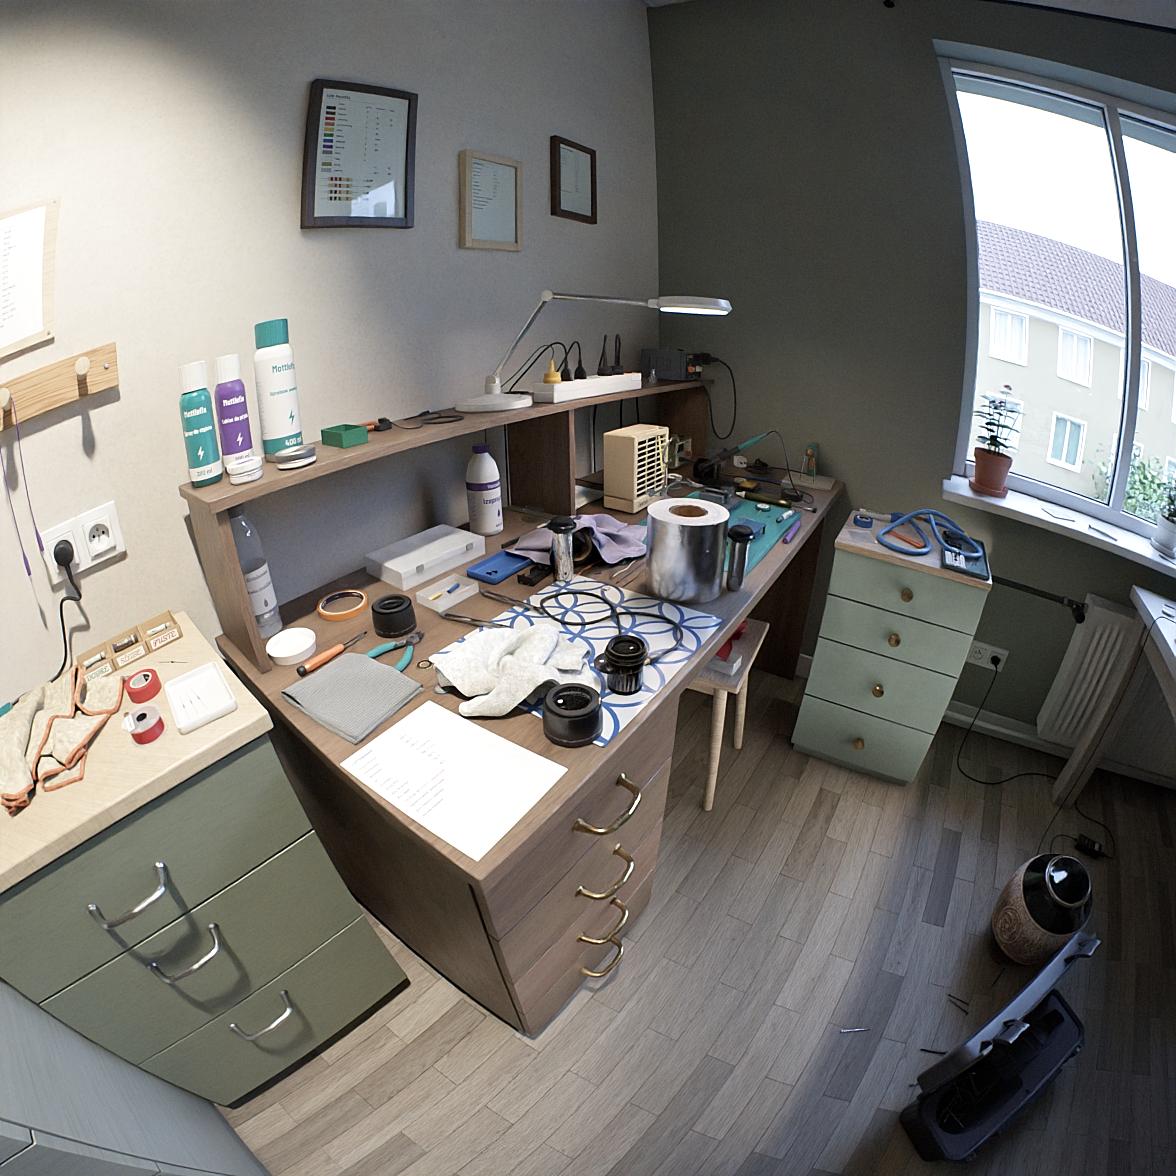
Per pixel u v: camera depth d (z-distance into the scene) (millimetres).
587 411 1553
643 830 835
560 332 1360
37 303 369
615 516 1253
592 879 714
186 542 729
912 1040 645
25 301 348
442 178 901
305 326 800
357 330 891
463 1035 794
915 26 668
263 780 545
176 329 604
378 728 606
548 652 690
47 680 526
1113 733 943
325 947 662
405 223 862
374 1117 571
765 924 1029
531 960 628
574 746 582
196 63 364
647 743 727
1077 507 1169
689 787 1464
